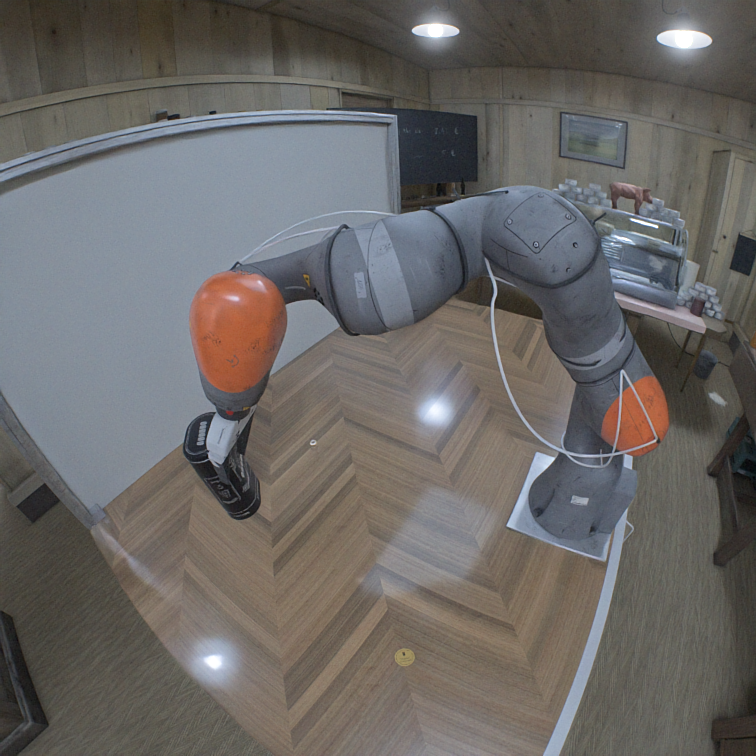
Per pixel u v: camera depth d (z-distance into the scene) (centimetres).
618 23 143.9
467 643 56.7
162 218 81.1
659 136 261.8
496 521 81.4
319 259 39.4
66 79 98.0
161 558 72.7
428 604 65.3
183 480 95.3
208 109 181.4
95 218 64.2
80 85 106.1
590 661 47.8
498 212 37.8
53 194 52.2
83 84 107.2
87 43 95.9
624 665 86.5
